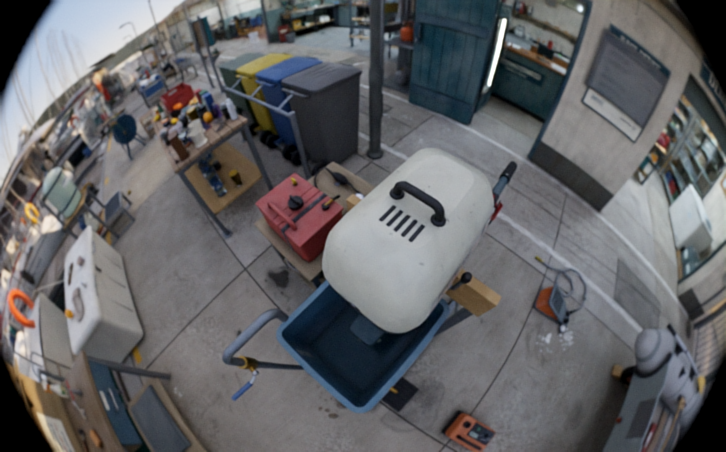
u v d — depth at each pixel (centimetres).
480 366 131.7
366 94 319.5
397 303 44.7
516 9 320.2
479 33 175.8
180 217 206.9
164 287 164.3
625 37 67.7
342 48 468.9
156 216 209.4
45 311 89.2
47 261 175.3
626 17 52.4
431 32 206.7
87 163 323.7
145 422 82.5
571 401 102.0
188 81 469.1
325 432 112.1
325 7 557.8
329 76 161.1
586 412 91.7
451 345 142.0
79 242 119.9
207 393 120.0
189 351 136.3
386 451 104.0
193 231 196.8
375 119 202.5
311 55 448.6
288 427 112.7
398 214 48.7
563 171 213.4
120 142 249.1
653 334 61.4
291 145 232.0
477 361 134.0
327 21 603.6
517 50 246.7
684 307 100.5
